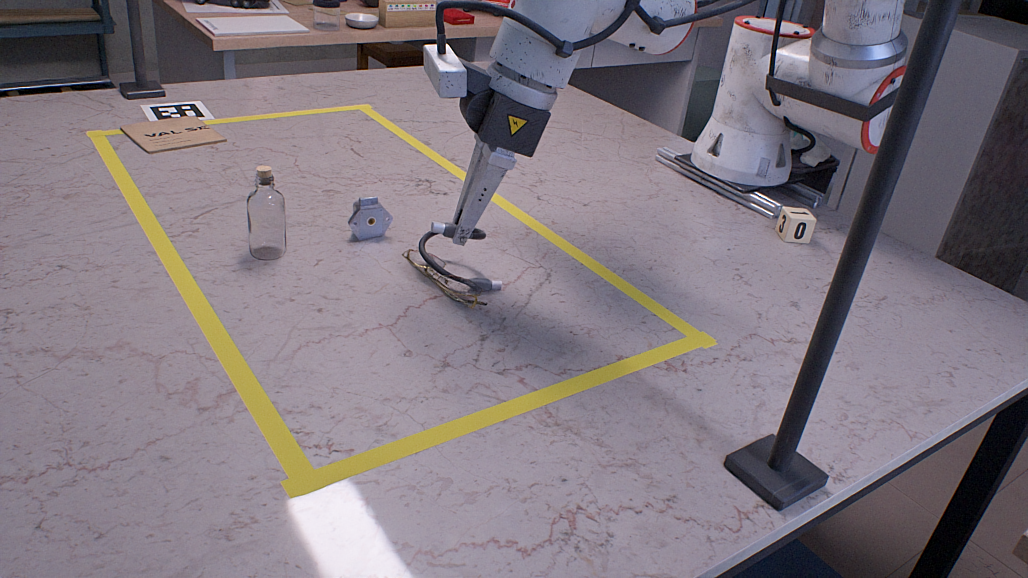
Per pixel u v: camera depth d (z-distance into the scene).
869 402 0.745
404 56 2.917
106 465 0.573
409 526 0.555
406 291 0.832
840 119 0.997
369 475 0.594
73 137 1.101
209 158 1.085
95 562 0.499
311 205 0.989
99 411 0.622
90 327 0.718
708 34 3.666
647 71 2.739
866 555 1.586
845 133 1.005
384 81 1.489
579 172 1.184
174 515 0.540
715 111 1.158
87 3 3.357
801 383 0.589
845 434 0.698
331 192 1.029
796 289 0.930
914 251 1.064
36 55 3.337
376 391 0.682
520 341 0.773
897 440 0.698
